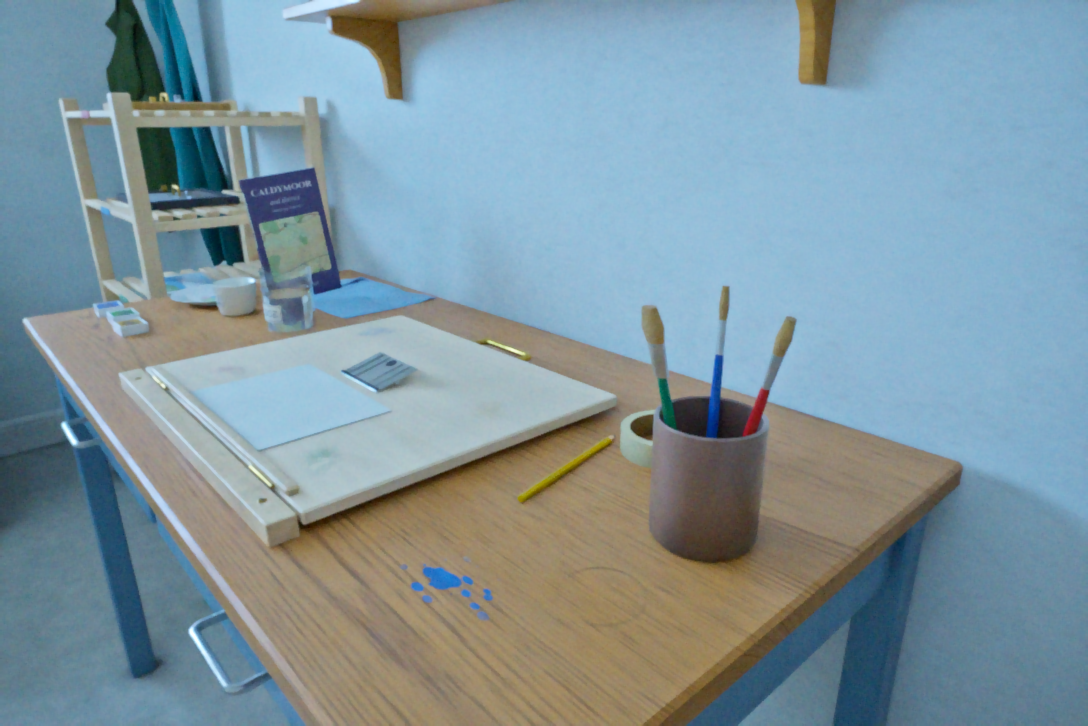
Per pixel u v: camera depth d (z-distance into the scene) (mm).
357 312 1247
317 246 1312
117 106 1308
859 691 787
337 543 574
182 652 1522
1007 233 652
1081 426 643
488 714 410
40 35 2209
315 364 923
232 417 757
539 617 489
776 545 570
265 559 554
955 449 730
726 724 545
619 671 441
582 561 550
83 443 975
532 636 471
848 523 600
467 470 692
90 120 1685
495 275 1248
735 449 514
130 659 1435
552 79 1037
